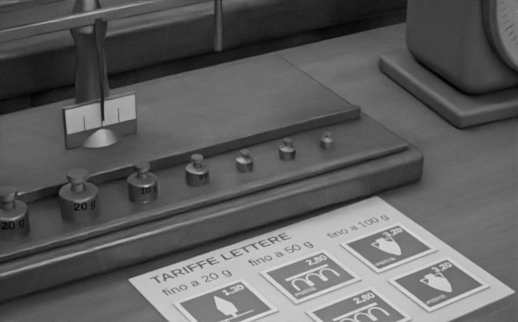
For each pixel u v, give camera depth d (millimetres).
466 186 539
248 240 495
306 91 590
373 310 450
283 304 455
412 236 498
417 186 539
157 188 495
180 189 502
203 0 532
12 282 449
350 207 520
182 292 461
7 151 530
